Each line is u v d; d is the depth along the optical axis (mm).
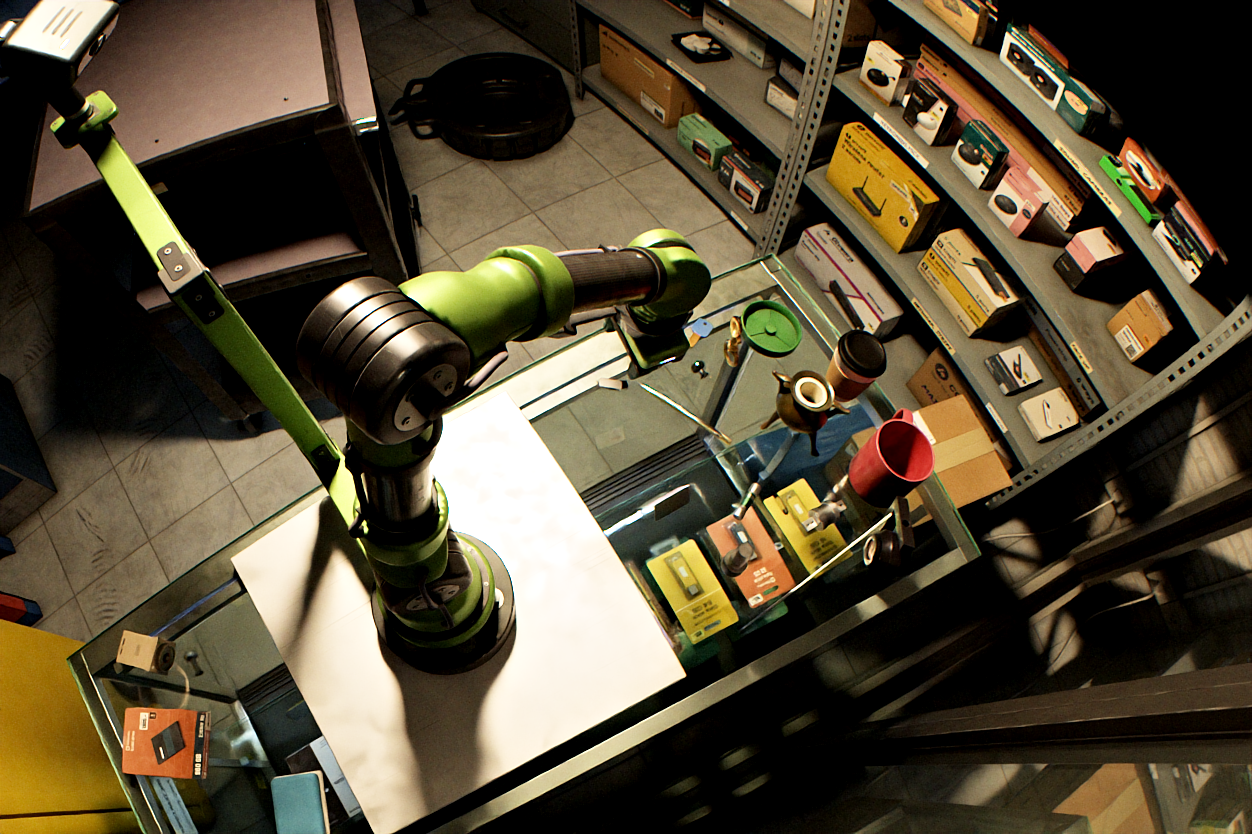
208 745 986
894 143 789
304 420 694
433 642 777
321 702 921
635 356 565
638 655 803
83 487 2109
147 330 1333
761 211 1336
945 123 567
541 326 367
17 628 1589
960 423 882
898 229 918
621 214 1563
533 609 836
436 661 830
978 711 674
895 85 588
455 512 855
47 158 914
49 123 912
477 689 863
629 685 809
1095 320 594
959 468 895
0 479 1931
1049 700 526
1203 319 274
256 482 1939
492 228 1679
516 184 1640
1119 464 918
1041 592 1191
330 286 1641
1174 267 273
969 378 986
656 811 1539
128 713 1006
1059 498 1216
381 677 896
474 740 868
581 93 1503
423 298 324
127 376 2044
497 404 827
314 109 771
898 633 1465
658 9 1026
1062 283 608
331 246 1165
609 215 1574
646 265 400
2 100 1829
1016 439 953
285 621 929
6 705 1427
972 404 1093
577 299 374
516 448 826
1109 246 453
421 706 884
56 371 2125
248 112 805
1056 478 1188
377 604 846
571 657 827
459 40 1615
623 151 1528
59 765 1476
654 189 1521
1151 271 443
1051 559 1284
